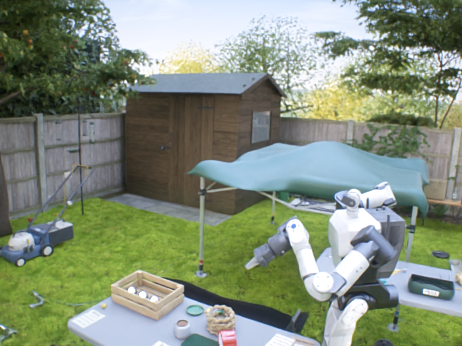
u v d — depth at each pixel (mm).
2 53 3432
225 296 3459
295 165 3661
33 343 2546
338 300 1700
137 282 2172
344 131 6998
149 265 4056
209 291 3228
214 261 4212
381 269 1548
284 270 4062
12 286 3359
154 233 4998
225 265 4140
